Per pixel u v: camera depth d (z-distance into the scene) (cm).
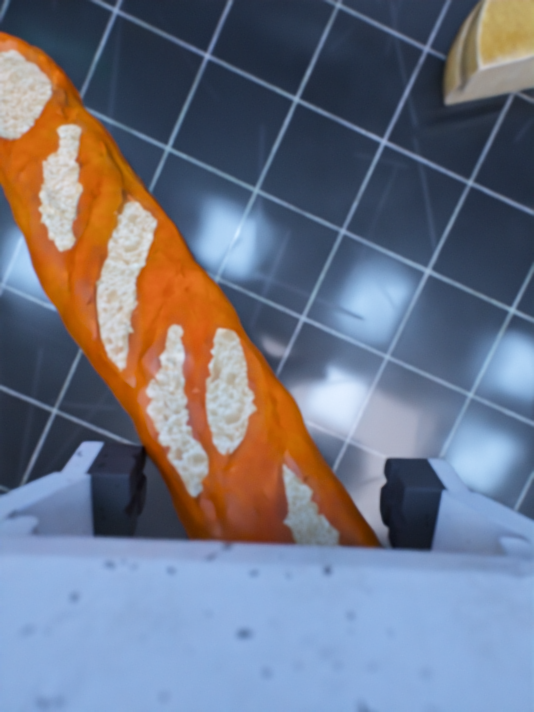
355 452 40.1
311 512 11.1
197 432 11.6
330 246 38.9
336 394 39.8
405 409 39.9
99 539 7.6
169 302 12.6
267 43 37.8
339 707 5.3
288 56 37.9
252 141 38.2
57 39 37.5
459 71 35.3
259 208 38.6
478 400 40.0
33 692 5.3
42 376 39.3
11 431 39.5
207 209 38.6
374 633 6.2
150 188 38.4
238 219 38.6
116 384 12.4
